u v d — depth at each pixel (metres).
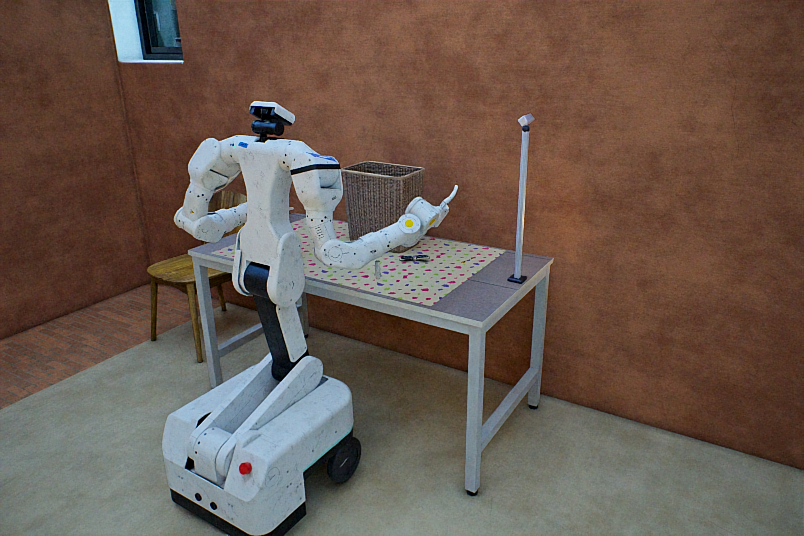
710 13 2.115
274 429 2.105
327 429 2.191
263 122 2.012
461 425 2.737
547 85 2.491
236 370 3.222
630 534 2.125
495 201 2.779
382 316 3.365
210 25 3.375
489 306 2.145
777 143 2.129
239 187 3.656
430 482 2.388
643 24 2.236
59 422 2.800
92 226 3.961
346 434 2.302
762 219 2.227
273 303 2.133
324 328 3.643
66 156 3.735
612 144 2.427
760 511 2.219
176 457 2.146
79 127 3.773
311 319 3.679
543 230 2.698
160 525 2.194
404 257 2.567
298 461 2.077
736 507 2.239
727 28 2.102
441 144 2.836
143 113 3.919
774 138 2.129
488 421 2.393
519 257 2.326
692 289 2.436
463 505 2.268
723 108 2.183
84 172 3.851
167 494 2.344
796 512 2.212
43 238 3.703
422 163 2.923
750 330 2.367
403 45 2.782
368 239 1.981
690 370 2.542
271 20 3.139
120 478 2.434
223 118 3.546
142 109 3.912
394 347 3.389
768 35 2.047
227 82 3.440
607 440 2.621
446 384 3.063
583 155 2.501
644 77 2.289
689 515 2.205
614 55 2.321
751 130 2.158
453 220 2.930
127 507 2.281
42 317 3.783
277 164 1.964
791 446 2.420
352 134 3.090
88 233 3.946
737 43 2.100
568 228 2.633
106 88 3.879
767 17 2.033
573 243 2.642
